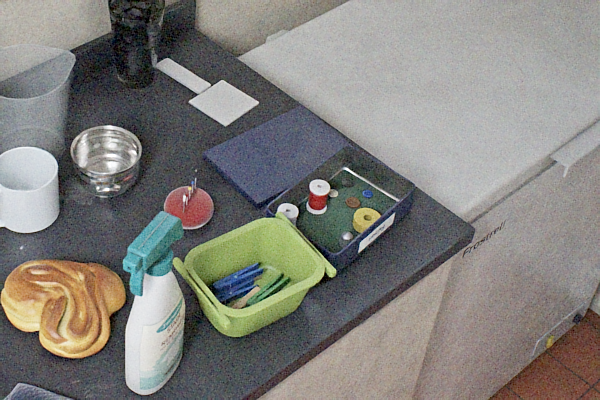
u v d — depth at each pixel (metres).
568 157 1.678
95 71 1.711
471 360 2.017
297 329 1.326
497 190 1.611
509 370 2.245
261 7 1.945
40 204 1.415
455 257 1.656
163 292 1.162
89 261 1.407
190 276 1.293
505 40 1.890
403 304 1.492
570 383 2.338
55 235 1.442
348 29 1.908
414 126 1.705
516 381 2.340
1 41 1.563
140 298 1.166
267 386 1.277
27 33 1.589
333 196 1.499
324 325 1.332
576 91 1.781
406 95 1.766
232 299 1.350
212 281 1.361
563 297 2.218
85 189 1.488
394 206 1.426
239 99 1.666
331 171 1.524
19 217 1.423
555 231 1.932
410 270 1.404
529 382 2.339
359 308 1.354
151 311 1.166
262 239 1.374
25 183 1.501
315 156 1.557
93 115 1.637
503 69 1.825
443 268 1.522
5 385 1.256
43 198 1.412
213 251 1.336
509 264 1.856
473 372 2.071
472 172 1.624
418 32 1.904
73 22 1.641
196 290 1.280
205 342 1.309
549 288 2.109
